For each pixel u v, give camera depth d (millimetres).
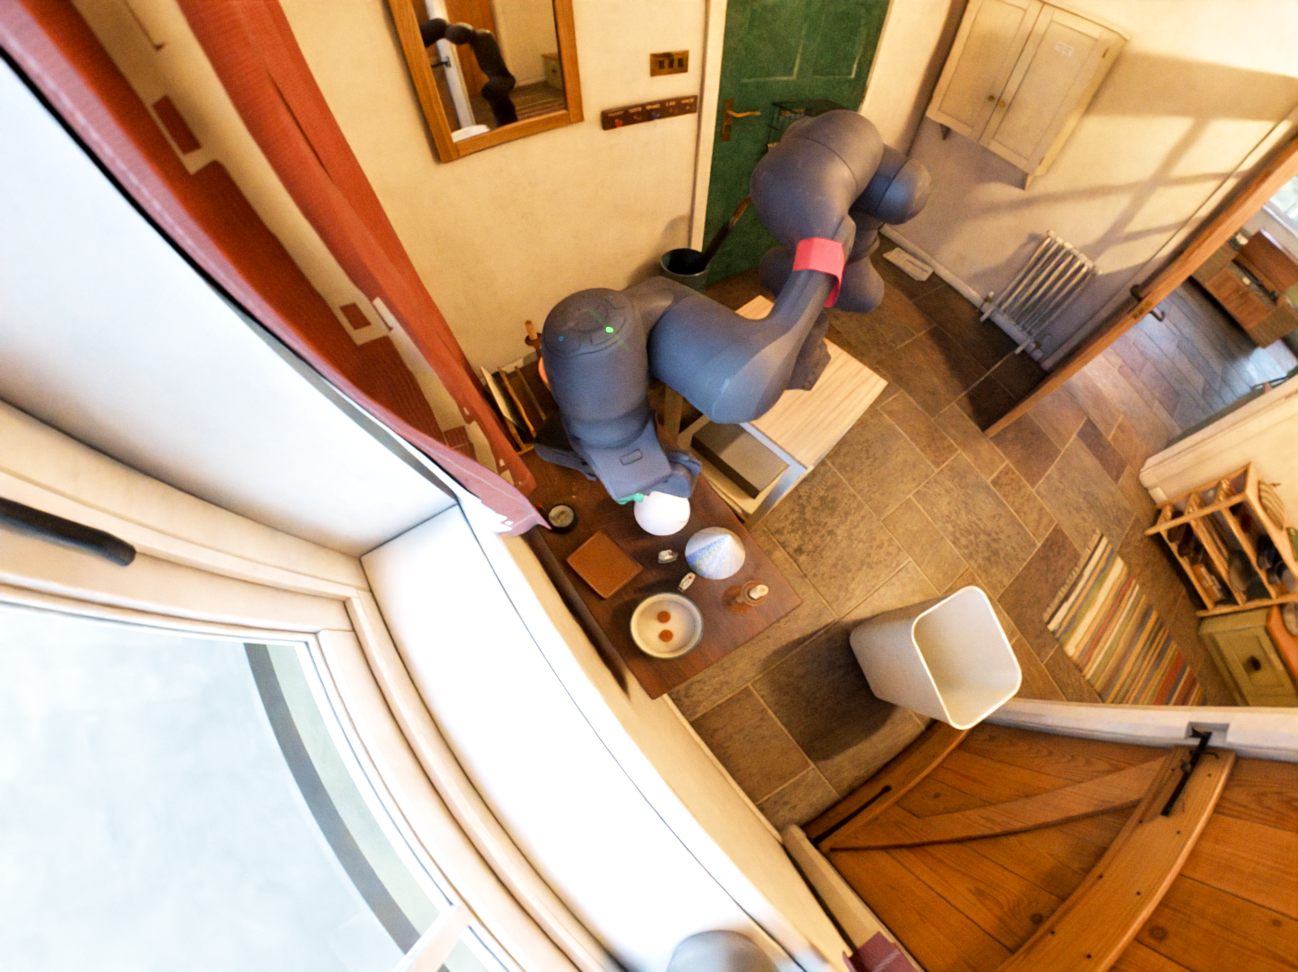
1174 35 532
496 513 342
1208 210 814
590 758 351
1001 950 292
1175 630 1254
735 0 892
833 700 1310
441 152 943
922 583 1497
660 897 276
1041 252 1652
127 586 145
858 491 1685
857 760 1197
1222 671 1074
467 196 1131
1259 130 489
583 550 779
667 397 1286
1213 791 258
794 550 1578
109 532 127
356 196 172
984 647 1023
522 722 366
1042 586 1451
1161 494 1556
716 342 342
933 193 2044
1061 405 1900
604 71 977
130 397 152
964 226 2007
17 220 60
